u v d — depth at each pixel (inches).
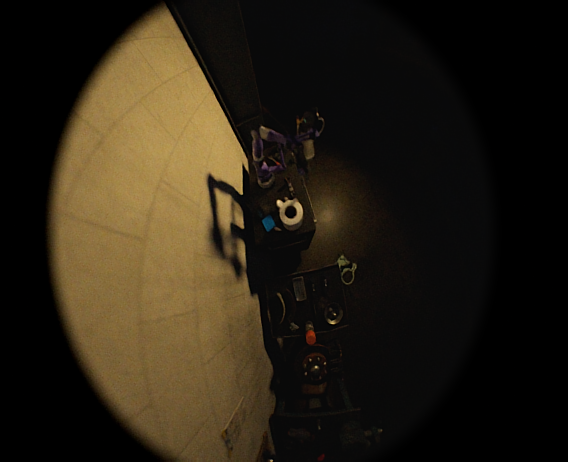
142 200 8.51
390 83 93.03
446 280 30.11
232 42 15.27
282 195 33.94
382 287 46.91
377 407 23.84
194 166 17.81
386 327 39.77
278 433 15.36
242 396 14.20
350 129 81.21
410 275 42.21
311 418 15.83
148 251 8.72
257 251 45.22
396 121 62.03
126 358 3.48
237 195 35.84
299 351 25.74
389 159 63.73
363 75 113.87
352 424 11.35
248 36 128.21
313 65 168.20
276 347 41.38
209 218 20.82
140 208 8.25
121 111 4.56
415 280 40.17
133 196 7.44
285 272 64.71
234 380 14.51
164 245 10.89
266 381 24.74
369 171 66.36
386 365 32.39
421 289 37.16
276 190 34.99
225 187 28.85
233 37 14.16
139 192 8.14
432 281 34.95
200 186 19.19
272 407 21.77
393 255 49.01
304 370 22.76
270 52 158.37
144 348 5.32
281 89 125.16
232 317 20.85
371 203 60.74
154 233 9.76
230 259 25.62
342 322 26.25
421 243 43.47
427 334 27.48
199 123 19.24
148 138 8.67
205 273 17.09
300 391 33.89
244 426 10.36
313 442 11.87
